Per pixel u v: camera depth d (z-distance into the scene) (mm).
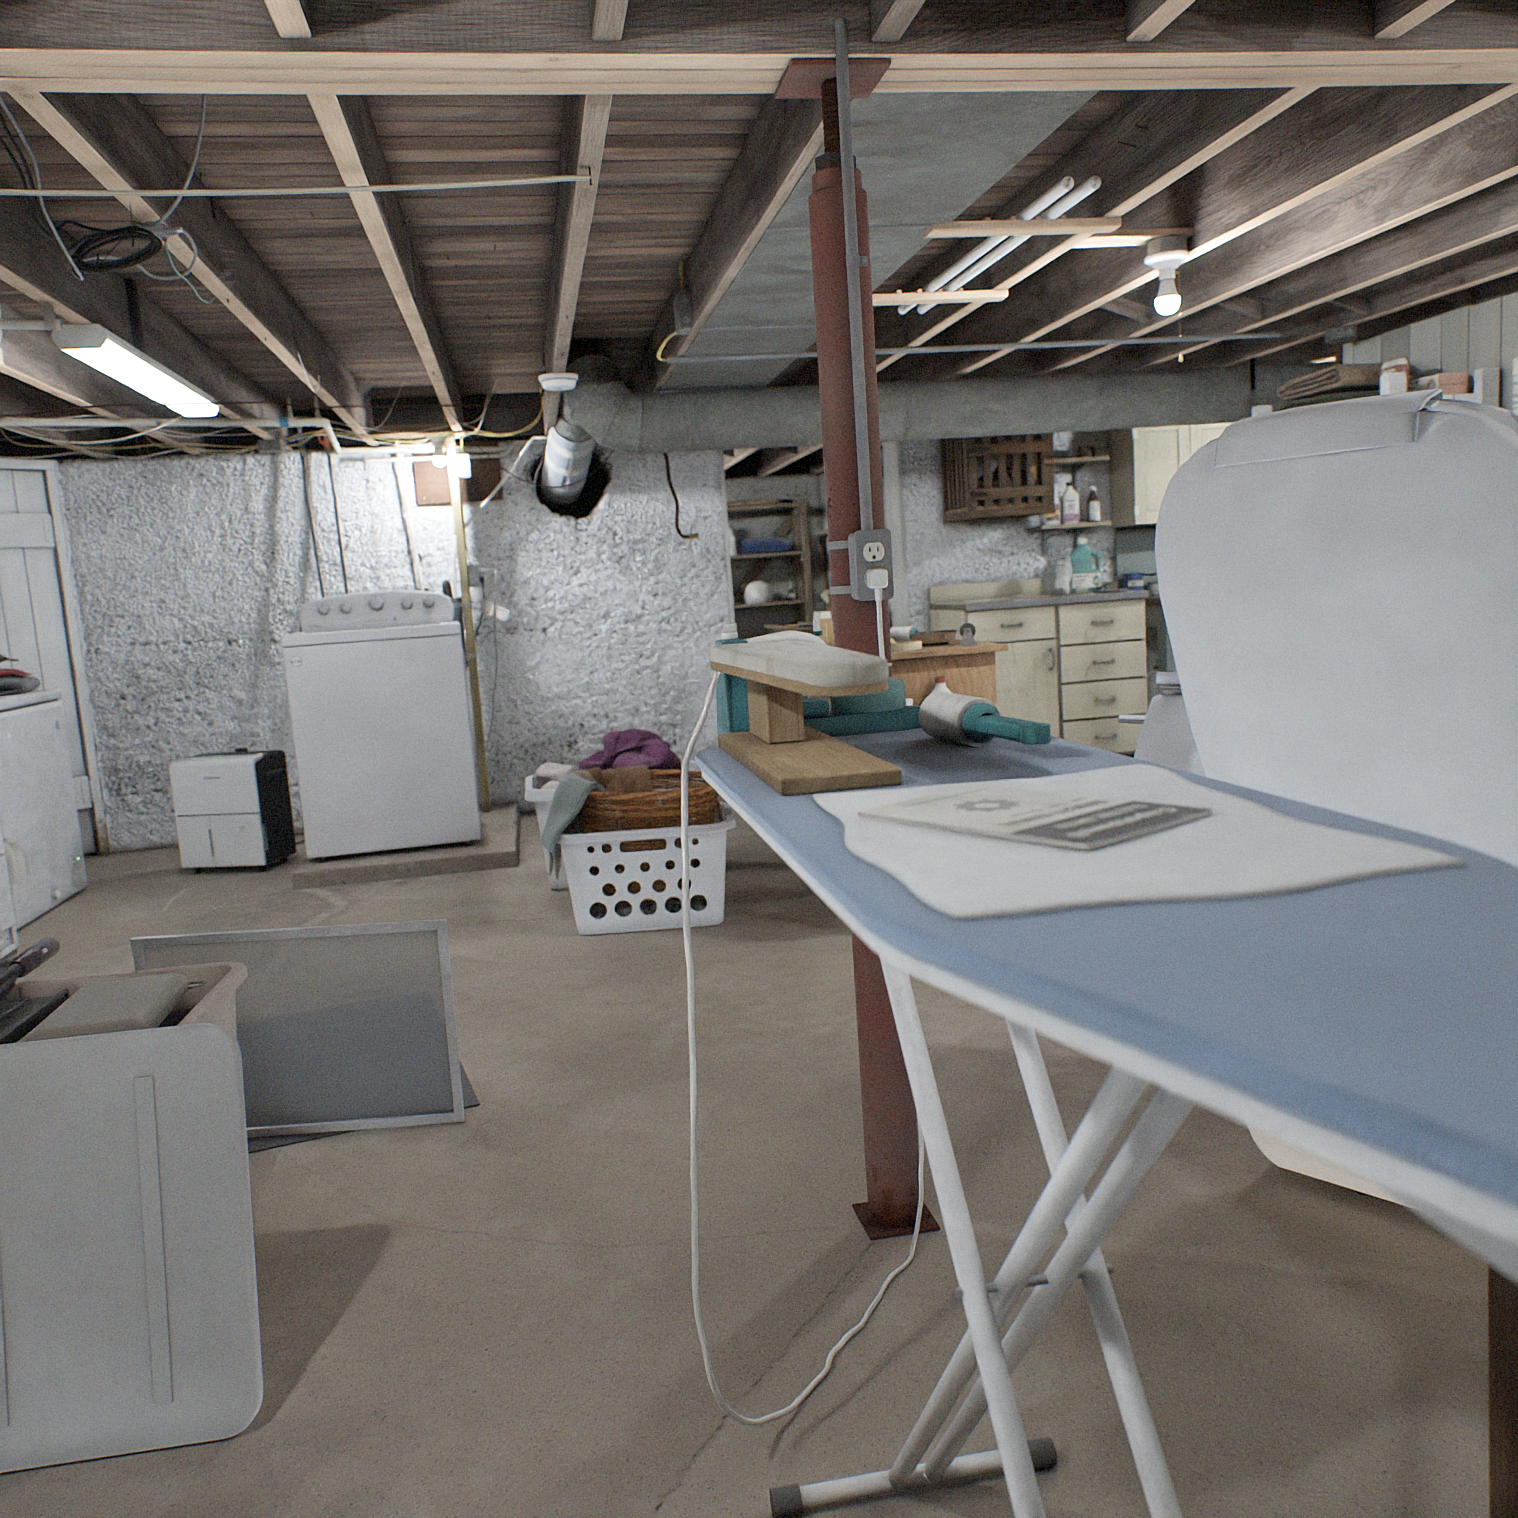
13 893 4678
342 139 2129
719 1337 1878
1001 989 616
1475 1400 1641
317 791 5185
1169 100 2611
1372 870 726
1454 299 4569
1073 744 1318
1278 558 1787
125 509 6027
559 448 5970
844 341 1951
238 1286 1733
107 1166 1723
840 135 1888
